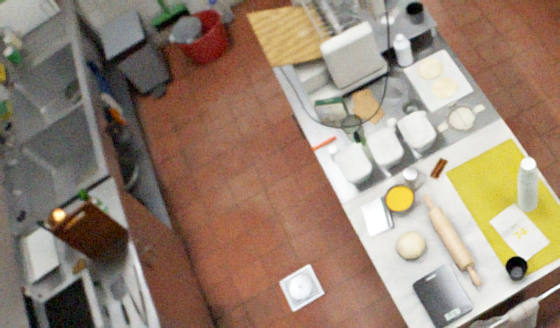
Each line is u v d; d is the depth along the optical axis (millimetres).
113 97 3753
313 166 3692
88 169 2943
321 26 2725
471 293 2501
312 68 2697
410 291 2501
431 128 2661
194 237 3523
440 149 2730
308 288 3415
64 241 2317
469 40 4031
